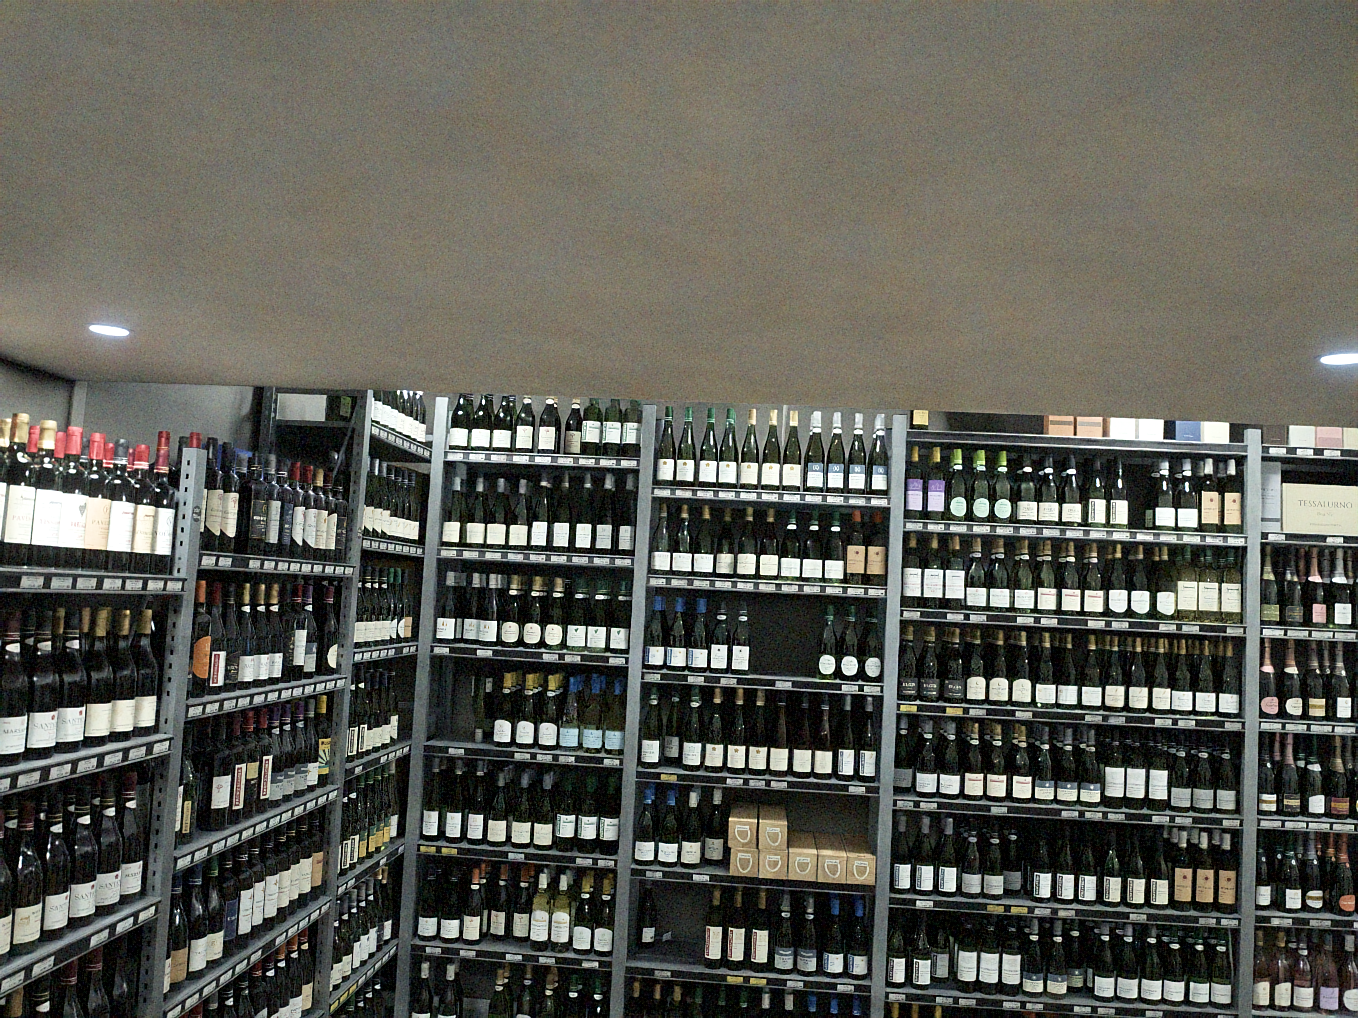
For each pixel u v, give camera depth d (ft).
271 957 10.554
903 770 13.892
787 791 14.960
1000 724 14.817
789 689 13.762
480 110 3.432
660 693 15.220
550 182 4.020
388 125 3.577
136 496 7.930
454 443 14.449
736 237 4.530
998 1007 13.186
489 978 15.041
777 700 14.434
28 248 5.160
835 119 3.366
